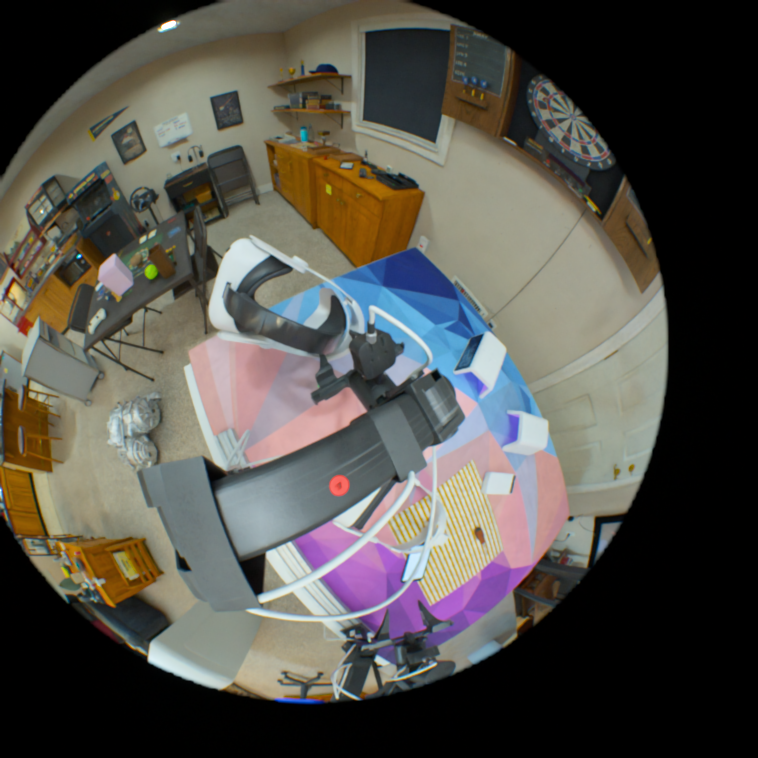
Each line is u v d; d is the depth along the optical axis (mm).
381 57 414
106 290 902
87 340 767
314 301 694
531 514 311
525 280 718
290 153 1498
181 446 1197
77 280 1448
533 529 274
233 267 320
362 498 111
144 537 839
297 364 604
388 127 920
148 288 872
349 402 552
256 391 574
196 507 75
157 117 913
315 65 764
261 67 873
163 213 2008
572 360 535
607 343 286
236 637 271
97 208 1131
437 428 149
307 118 1480
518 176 449
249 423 537
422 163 914
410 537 376
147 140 1088
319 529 411
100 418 1250
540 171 321
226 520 82
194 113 1123
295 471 110
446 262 1223
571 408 557
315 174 1493
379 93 722
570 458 521
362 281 724
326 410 546
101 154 814
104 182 1004
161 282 879
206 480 84
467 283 1134
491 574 239
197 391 580
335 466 118
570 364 544
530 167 356
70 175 673
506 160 448
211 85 883
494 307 1000
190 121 1190
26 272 850
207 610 405
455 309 666
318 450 121
